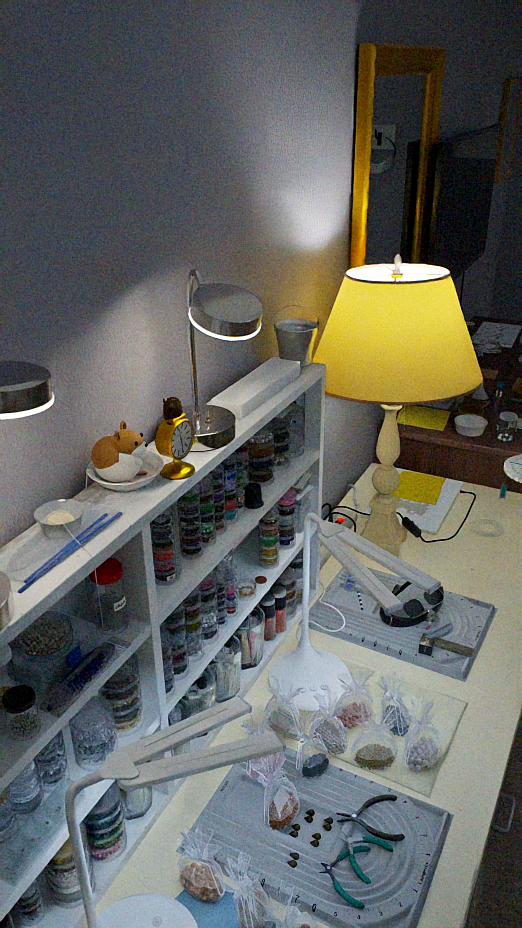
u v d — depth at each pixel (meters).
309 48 1.340
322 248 1.576
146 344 1.076
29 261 0.841
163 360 1.124
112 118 0.915
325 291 1.639
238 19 1.117
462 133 2.399
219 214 1.182
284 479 1.342
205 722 0.915
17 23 0.760
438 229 2.108
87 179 0.898
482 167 2.439
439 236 2.133
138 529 0.921
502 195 3.191
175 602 1.050
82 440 0.990
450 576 1.665
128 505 0.946
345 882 1.032
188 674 1.147
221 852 1.074
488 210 2.660
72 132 0.860
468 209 2.383
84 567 0.837
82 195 0.896
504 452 2.027
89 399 0.986
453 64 2.154
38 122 0.811
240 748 0.882
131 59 0.924
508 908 1.761
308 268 1.533
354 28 1.494
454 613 1.537
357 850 1.066
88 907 0.874
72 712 0.878
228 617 1.264
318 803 1.143
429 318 1.415
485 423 2.110
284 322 1.389
